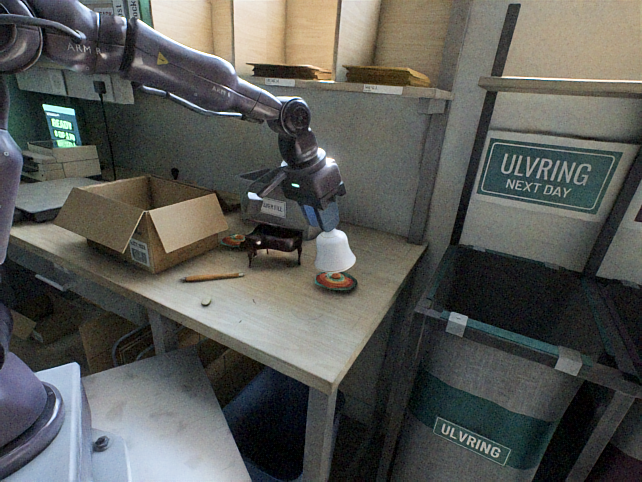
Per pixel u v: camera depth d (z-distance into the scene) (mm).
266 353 580
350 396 1497
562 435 840
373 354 1364
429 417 808
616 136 807
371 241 1057
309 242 1015
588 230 893
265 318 665
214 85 383
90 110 1692
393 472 968
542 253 961
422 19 880
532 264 938
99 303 875
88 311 1801
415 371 1297
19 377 395
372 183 1130
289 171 501
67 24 292
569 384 636
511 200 929
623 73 768
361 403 1476
